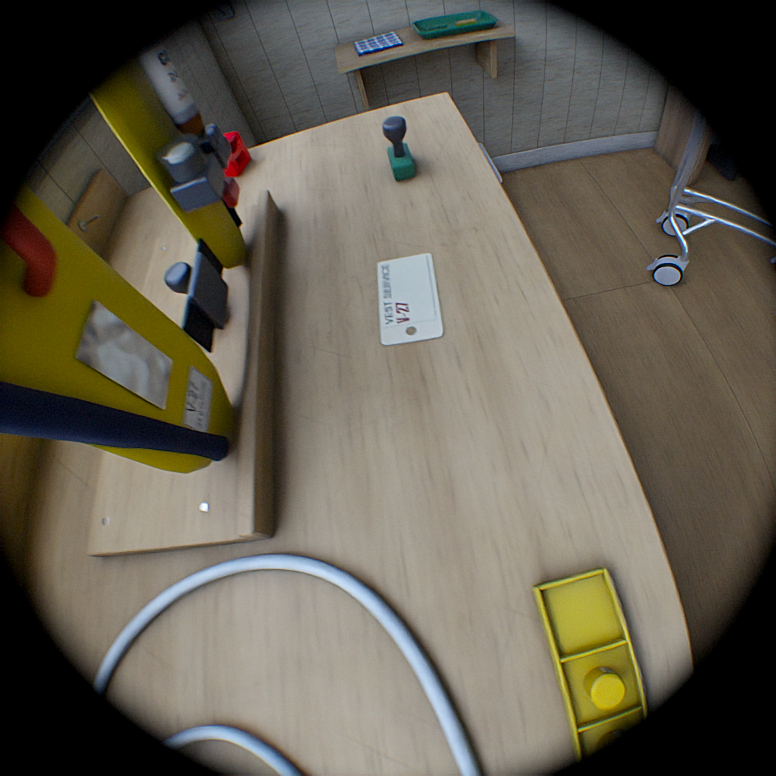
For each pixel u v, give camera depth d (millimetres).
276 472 312
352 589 249
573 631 216
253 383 317
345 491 293
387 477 291
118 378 201
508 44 1230
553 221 1532
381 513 279
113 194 577
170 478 310
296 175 513
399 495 283
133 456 209
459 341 333
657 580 220
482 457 283
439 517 270
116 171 613
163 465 232
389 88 1352
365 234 423
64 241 177
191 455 258
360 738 214
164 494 304
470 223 398
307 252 430
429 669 219
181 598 278
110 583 295
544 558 243
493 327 333
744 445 987
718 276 1256
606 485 255
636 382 1152
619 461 260
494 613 234
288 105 1356
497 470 276
